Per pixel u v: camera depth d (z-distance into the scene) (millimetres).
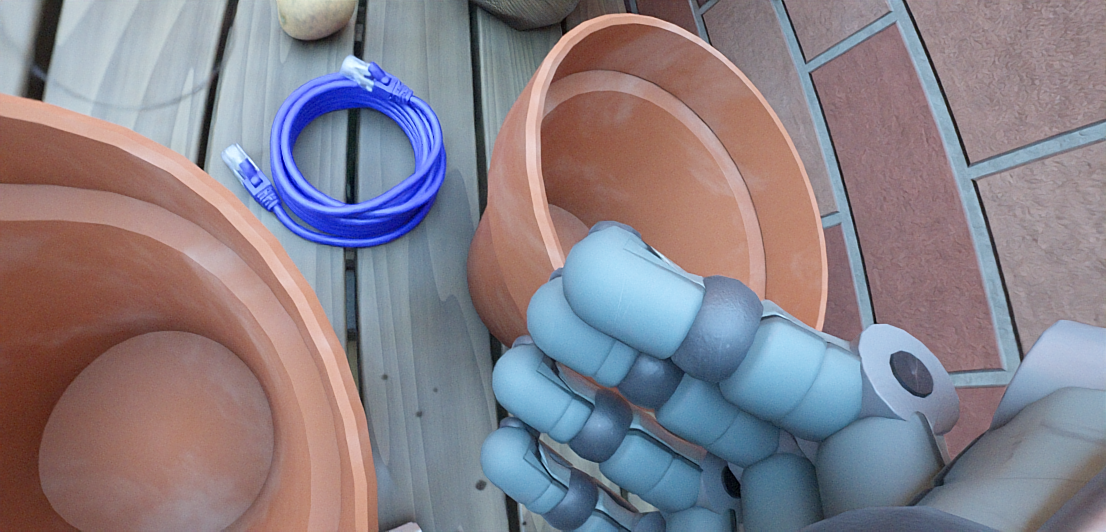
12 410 134
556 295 67
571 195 297
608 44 181
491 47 321
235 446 185
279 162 204
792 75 293
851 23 250
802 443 54
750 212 241
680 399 64
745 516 61
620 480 74
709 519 69
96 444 154
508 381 74
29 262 104
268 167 226
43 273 110
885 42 232
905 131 227
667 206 272
